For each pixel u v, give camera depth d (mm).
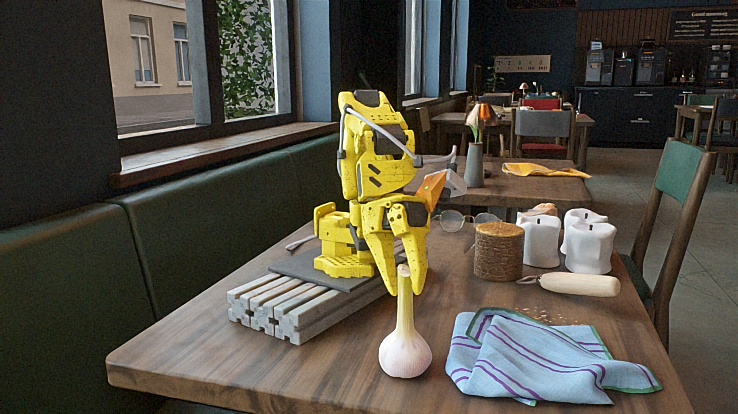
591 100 7808
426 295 767
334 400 519
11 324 730
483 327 630
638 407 505
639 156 7089
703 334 2217
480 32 7981
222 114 1673
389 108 641
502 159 2014
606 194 4838
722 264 3034
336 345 625
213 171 1272
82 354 833
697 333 2226
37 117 875
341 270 708
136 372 583
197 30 1559
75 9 933
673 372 564
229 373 568
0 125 814
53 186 913
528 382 521
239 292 681
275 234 1462
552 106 4788
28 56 852
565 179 1618
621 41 8109
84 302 847
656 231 3682
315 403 522
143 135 1336
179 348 621
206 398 562
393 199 535
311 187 1721
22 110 848
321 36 2108
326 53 2118
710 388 1835
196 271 1121
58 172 921
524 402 511
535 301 744
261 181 1419
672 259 1467
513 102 6267
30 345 753
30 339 754
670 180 1664
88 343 846
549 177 1651
